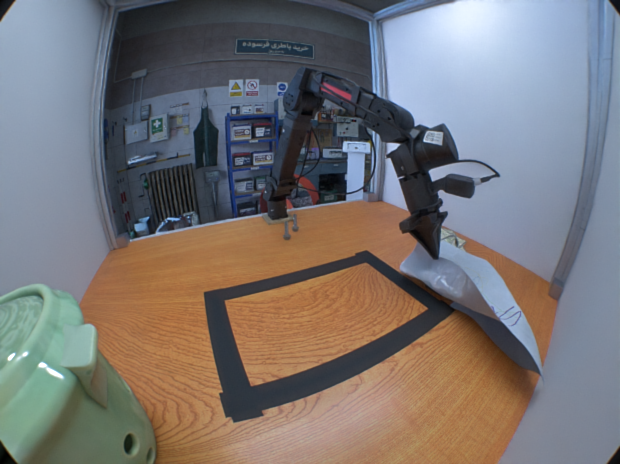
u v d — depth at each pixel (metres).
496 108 0.366
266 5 1.994
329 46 2.766
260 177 2.966
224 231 0.619
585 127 0.135
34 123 0.102
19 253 0.094
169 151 2.419
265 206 2.604
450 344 0.242
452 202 0.603
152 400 0.149
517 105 0.299
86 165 0.338
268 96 2.761
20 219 0.100
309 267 0.449
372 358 0.244
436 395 0.173
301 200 2.424
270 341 0.274
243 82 2.512
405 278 0.403
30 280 0.110
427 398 0.173
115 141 1.916
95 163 0.378
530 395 0.106
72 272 0.250
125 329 0.241
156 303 0.317
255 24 2.124
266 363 0.239
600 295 0.067
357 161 2.602
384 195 0.893
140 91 1.830
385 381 0.209
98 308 0.261
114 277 0.365
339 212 0.765
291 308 0.338
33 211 0.132
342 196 4.002
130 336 0.232
